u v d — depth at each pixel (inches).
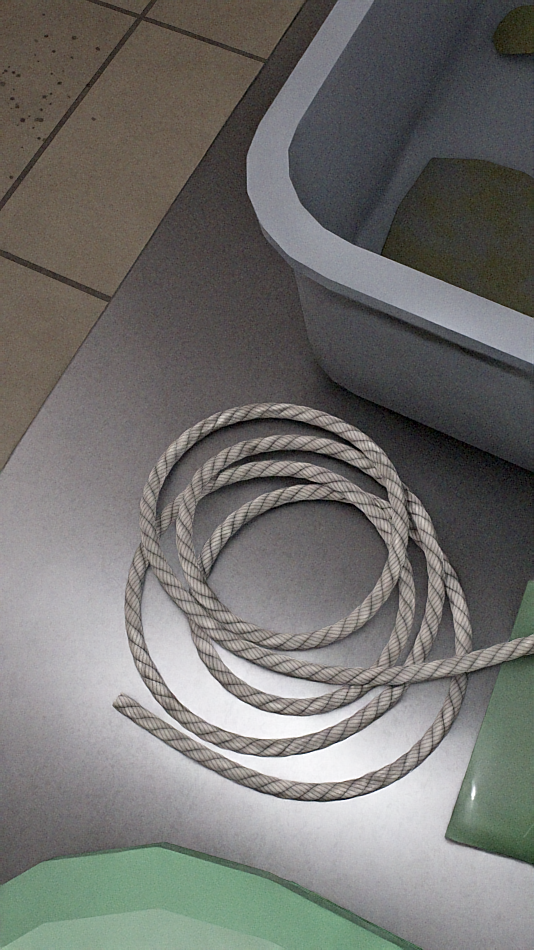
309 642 15.97
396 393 16.68
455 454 17.65
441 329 12.29
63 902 5.62
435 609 16.06
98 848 14.99
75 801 15.28
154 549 16.23
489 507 17.24
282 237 12.64
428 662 16.15
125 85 31.38
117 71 31.63
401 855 14.94
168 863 5.84
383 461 16.88
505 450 16.78
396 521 16.39
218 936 5.47
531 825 13.80
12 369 27.16
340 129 15.23
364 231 19.27
